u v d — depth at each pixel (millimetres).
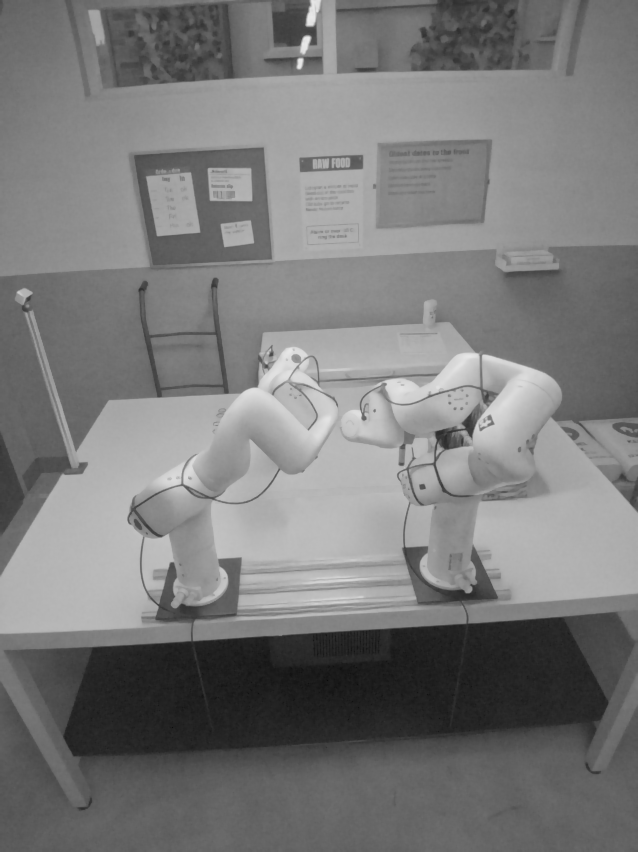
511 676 1723
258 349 2978
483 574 1259
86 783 1628
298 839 1544
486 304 2896
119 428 2017
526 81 2373
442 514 1157
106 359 2979
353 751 1772
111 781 1709
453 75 2423
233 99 2381
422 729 1586
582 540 1381
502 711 1620
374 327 2826
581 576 1274
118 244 2678
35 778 1719
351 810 1610
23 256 2688
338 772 1714
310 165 2527
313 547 1401
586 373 3123
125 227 2639
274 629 1239
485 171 2554
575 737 1762
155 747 1571
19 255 2684
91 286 2777
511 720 1592
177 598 1188
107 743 1584
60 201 2566
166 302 2831
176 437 1940
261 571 1327
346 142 2486
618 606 1252
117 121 2405
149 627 1204
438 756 1742
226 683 1750
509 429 813
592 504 1506
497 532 1423
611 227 2710
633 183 2603
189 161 2493
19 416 3117
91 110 2377
